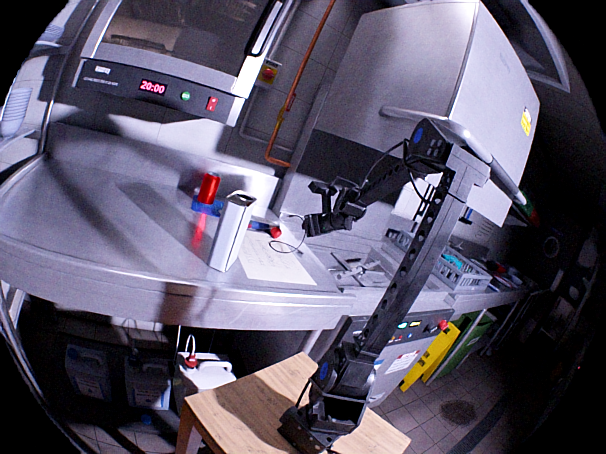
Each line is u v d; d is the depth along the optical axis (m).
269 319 0.648
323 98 1.116
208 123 1.077
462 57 0.550
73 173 0.773
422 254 0.332
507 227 2.776
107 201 0.722
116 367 0.987
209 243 0.772
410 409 1.455
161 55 0.588
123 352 1.091
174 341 1.383
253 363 1.196
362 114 0.879
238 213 0.619
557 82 0.729
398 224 1.743
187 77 0.648
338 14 1.060
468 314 2.033
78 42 0.652
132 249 0.578
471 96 0.590
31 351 0.689
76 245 0.478
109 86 0.566
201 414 0.376
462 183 0.307
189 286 0.518
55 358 0.776
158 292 0.495
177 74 0.633
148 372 0.865
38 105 0.672
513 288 1.937
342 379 0.369
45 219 0.480
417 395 1.607
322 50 1.121
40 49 0.480
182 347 1.370
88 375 0.692
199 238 0.774
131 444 0.672
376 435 0.441
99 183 0.805
